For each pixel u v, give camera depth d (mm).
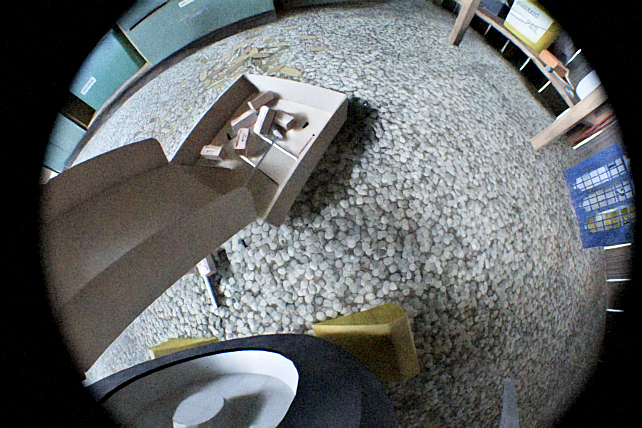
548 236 333
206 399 118
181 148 319
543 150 395
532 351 267
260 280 328
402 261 332
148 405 87
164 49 395
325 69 445
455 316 307
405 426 251
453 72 456
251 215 252
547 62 220
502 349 280
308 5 612
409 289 321
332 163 374
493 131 400
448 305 312
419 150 381
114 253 125
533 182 367
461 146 385
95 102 357
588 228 309
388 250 337
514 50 448
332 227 347
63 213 91
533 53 238
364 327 244
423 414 257
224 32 513
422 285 322
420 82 434
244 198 217
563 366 228
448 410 254
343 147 382
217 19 403
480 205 353
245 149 356
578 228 333
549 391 211
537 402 210
